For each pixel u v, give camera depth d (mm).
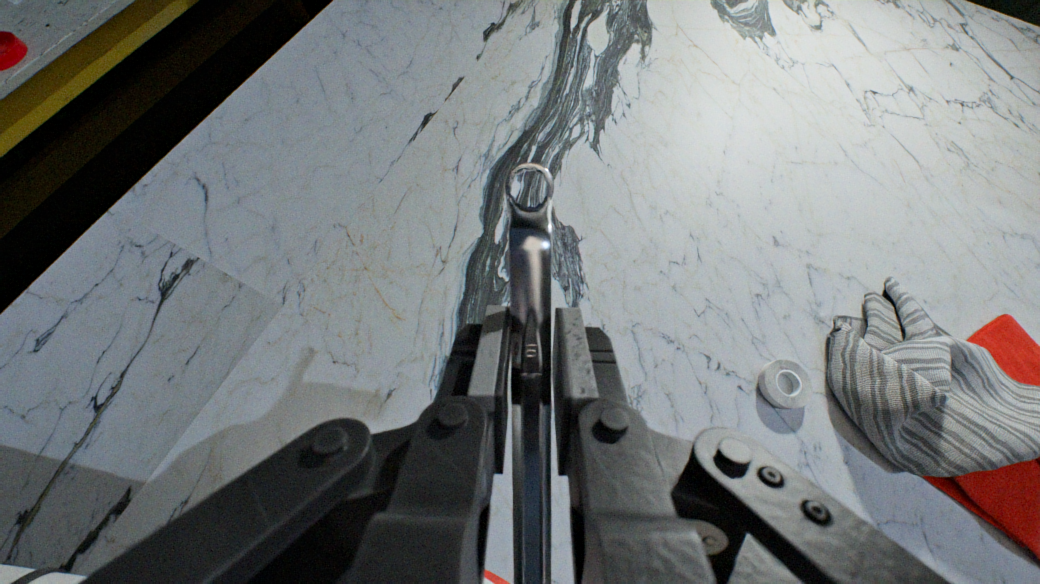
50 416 374
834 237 476
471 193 482
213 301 422
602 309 433
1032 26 641
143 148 1499
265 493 54
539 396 102
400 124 518
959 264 468
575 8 613
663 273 451
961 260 470
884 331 410
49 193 1253
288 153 495
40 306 413
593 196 486
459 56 567
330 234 456
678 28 604
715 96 554
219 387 389
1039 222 495
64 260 433
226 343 406
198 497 354
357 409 386
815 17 626
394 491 55
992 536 362
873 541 50
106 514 346
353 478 59
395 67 555
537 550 104
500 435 79
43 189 1235
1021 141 545
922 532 361
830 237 476
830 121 545
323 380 395
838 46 603
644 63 574
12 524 340
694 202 488
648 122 533
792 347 424
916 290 453
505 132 518
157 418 377
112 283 425
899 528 362
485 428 66
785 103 554
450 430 65
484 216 471
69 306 414
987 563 353
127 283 426
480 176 492
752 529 55
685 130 530
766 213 485
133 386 387
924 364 366
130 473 359
